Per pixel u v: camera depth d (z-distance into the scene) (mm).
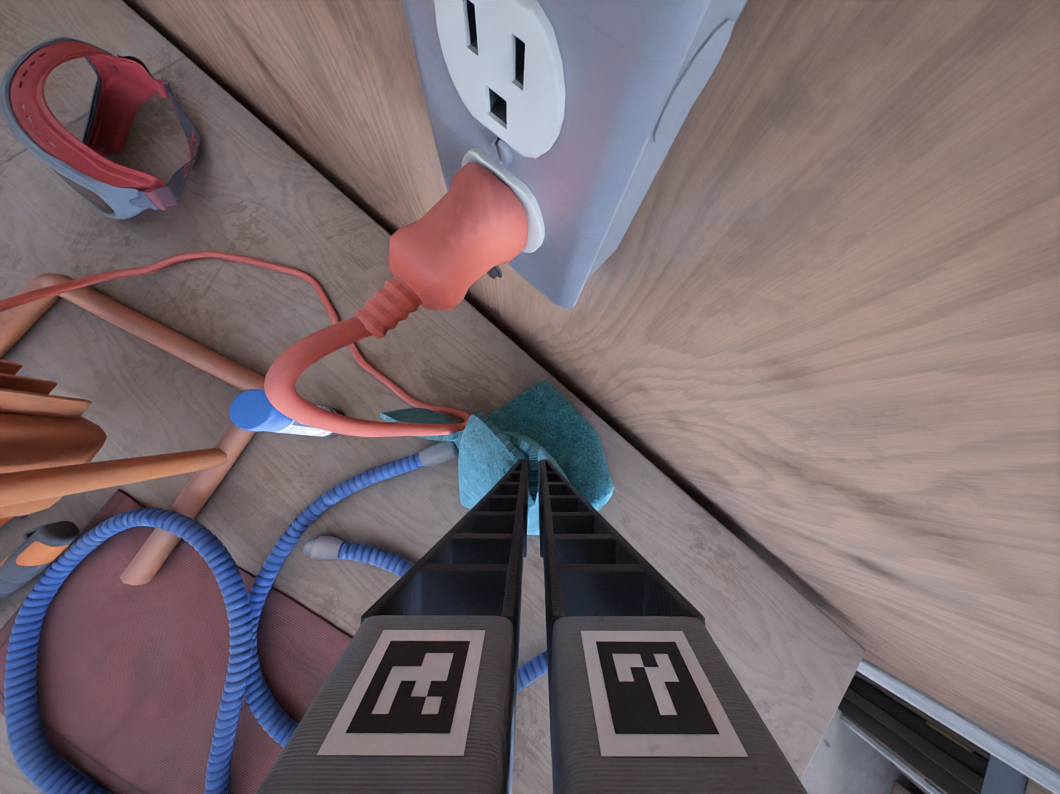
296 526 260
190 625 250
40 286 281
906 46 55
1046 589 120
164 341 278
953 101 56
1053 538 103
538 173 86
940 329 82
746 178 87
